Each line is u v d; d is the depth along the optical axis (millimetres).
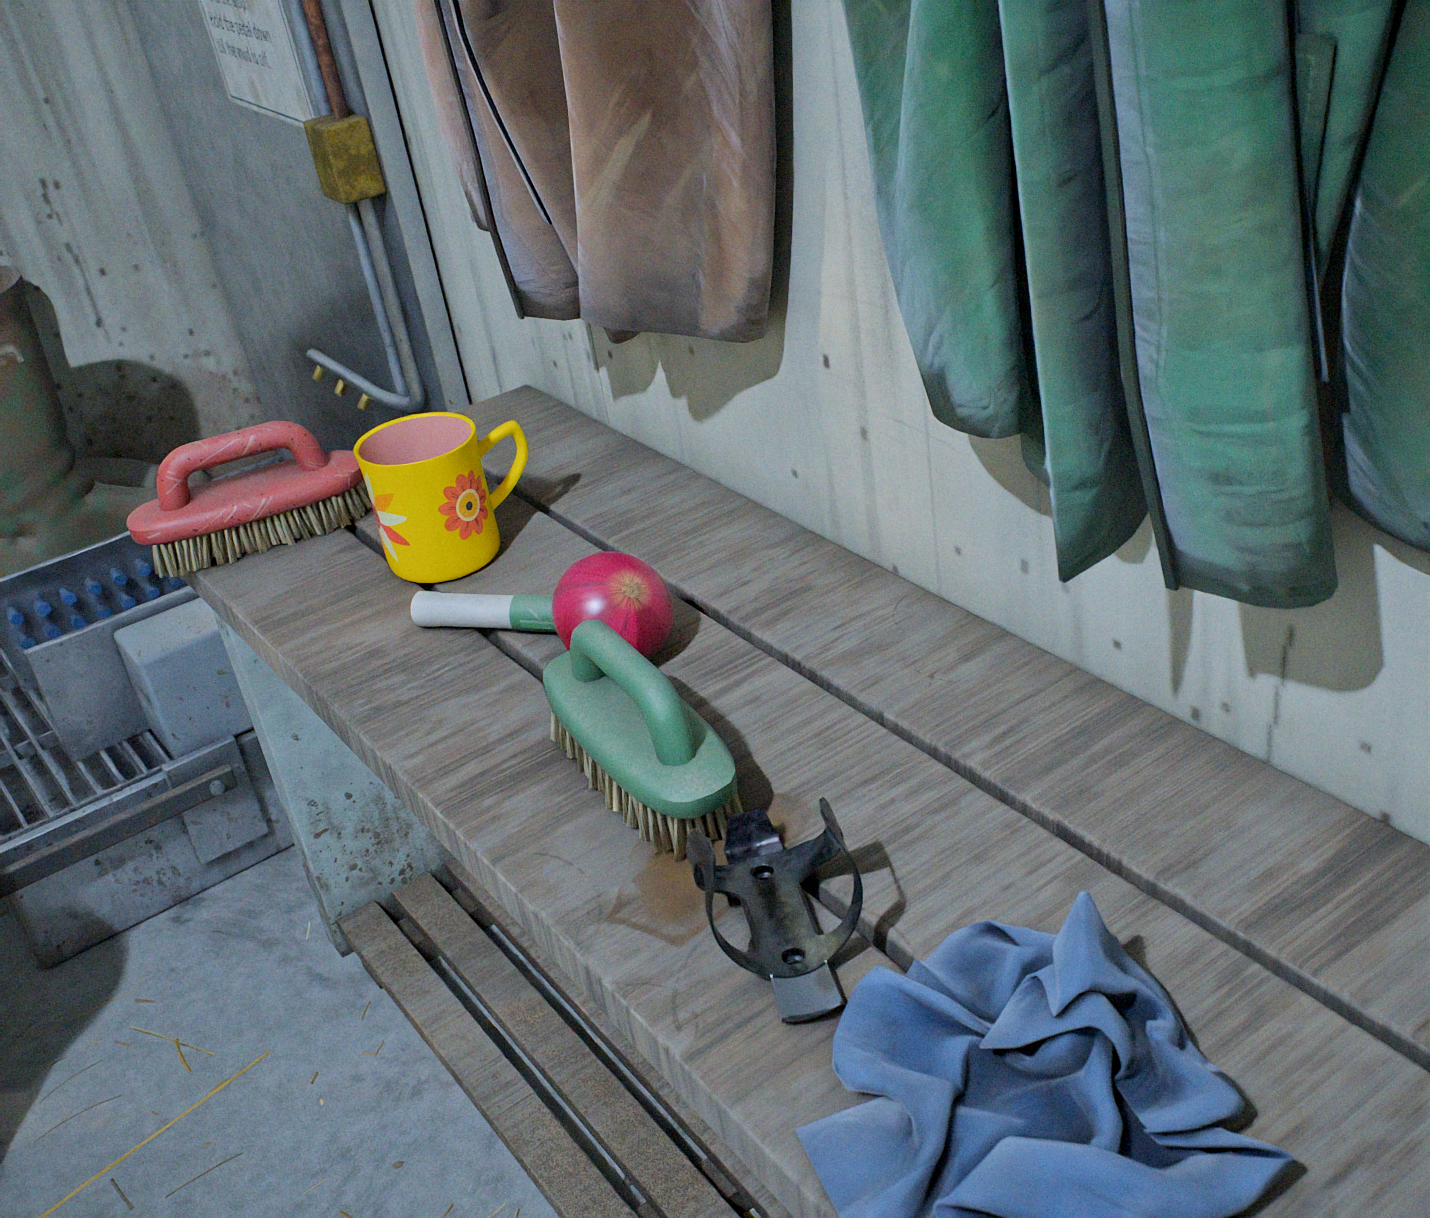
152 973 1522
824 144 963
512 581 1140
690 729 846
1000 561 983
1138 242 656
